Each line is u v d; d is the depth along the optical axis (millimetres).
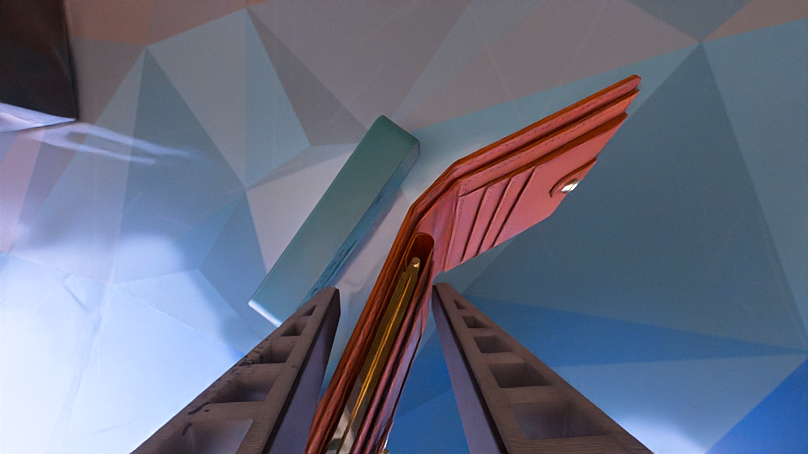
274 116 267
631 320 248
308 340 69
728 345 243
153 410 279
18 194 286
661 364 246
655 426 247
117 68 277
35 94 245
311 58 264
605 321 249
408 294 91
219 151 271
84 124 280
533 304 253
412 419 262
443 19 255
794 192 238
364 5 260
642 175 246
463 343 66
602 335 249
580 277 250
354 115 262
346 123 262
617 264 248
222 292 272
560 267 251
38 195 284
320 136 264
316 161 265
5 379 289
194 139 273
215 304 273
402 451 262
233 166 270
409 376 261
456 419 259
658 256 246
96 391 282
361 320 81
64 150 282
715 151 242
